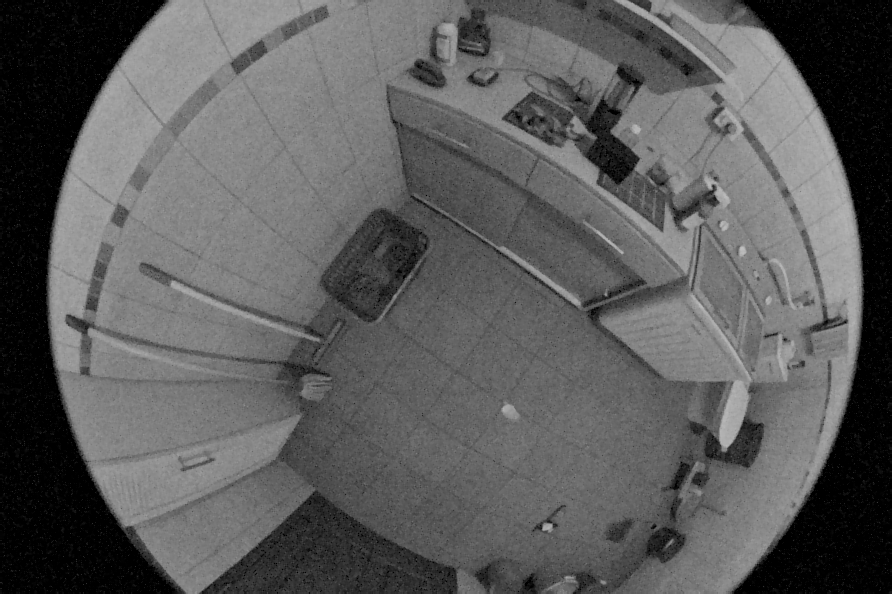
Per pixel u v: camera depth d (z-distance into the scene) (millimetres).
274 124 493
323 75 505
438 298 1432
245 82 321
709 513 775
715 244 693
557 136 679
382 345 1361
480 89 725
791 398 581
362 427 1254
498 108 702
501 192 985
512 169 797
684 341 861
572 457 1248
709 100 398
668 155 729
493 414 1303
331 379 1304
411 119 843
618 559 993
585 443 1269
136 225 240
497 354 1376
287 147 591
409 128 940
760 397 995
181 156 288
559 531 1114
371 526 1095
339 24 389
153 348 392
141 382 335
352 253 1293
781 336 626
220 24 134
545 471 1227
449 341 1382
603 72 640
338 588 502
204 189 409
